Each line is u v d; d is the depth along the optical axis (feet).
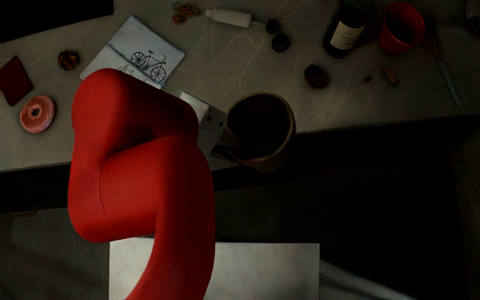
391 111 3.061
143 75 3.005
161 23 3.162
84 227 1.142
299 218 5.878
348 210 5.917
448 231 5.876
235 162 2.058
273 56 3.124
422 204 5.956
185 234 0.969
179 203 0.990
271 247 2.817
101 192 1.092
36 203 4.731
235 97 3.049
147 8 3.189
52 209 5.799
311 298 2.749
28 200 4.454
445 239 5.850
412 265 5.763
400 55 3.163
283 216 5.879
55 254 5.662
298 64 3.116
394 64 3.144
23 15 3.139
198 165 1.099
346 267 5.746
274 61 3.116
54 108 2.938
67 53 3.001
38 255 5.646
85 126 1.162
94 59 3.028
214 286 2.753
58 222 5.763
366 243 5.822
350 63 3.132
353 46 3.163
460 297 5.575
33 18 3.132
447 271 5.747
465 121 4.207
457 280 5.683
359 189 5.983
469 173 5.325
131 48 3.081
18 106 2.998
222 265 2.784
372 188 5.991
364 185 5.997
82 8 3.155
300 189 5.964
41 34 3.131
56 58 3.087
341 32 2.744
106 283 5.608
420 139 4.526
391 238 5.843
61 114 2.992
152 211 1.047
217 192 5.926
